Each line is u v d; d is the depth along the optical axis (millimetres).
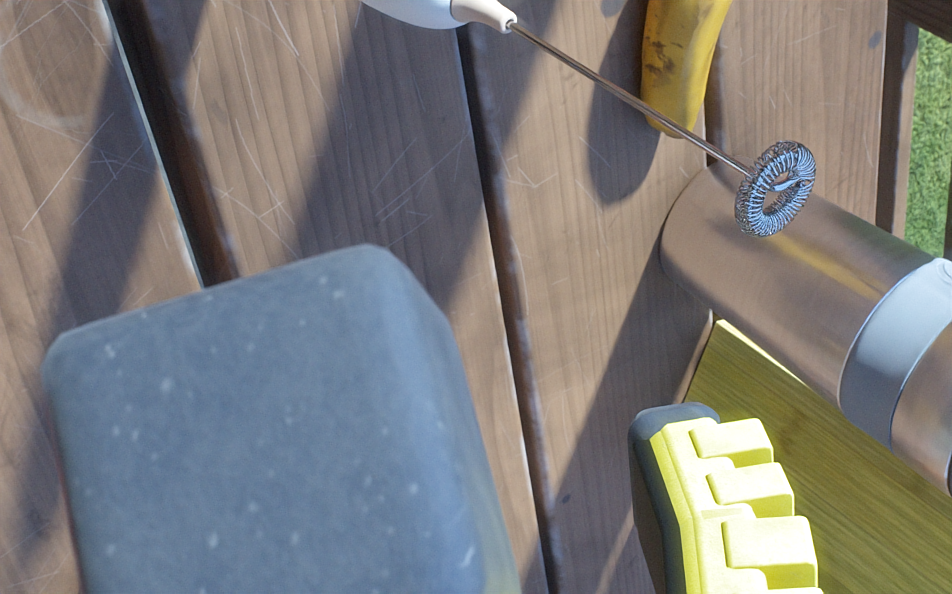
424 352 101
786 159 354
